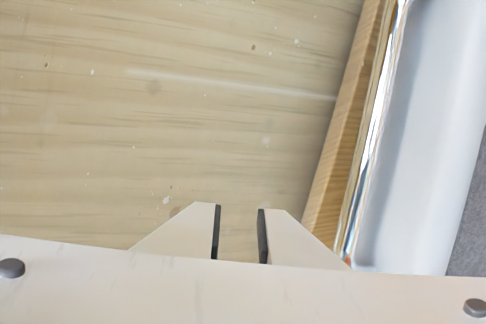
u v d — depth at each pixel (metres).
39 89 0.335
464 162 0.326
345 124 0.446
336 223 0.482
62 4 0.323
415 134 0.345
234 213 0.449
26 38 0.319
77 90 0.348
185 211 0.192
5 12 0.306
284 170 0.459
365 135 0.331
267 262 0.172
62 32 0.329
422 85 0.342
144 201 0.403
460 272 0.348
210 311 0.111
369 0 0.426
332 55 0.442
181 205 0.420
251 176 0.444
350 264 0.346
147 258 0.128
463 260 0.346
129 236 0.406
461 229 0.335
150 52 0.364
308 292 0.122
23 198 0.354
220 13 0.380
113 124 0.369
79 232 0.384
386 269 0.358
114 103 0.364
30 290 0.109
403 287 0.127
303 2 0.411
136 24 0.352
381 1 0.420
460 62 0.320
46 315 0.102
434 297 0.124
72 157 0.362
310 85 0.442
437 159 0.332
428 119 0.337
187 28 0.372
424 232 0.338
